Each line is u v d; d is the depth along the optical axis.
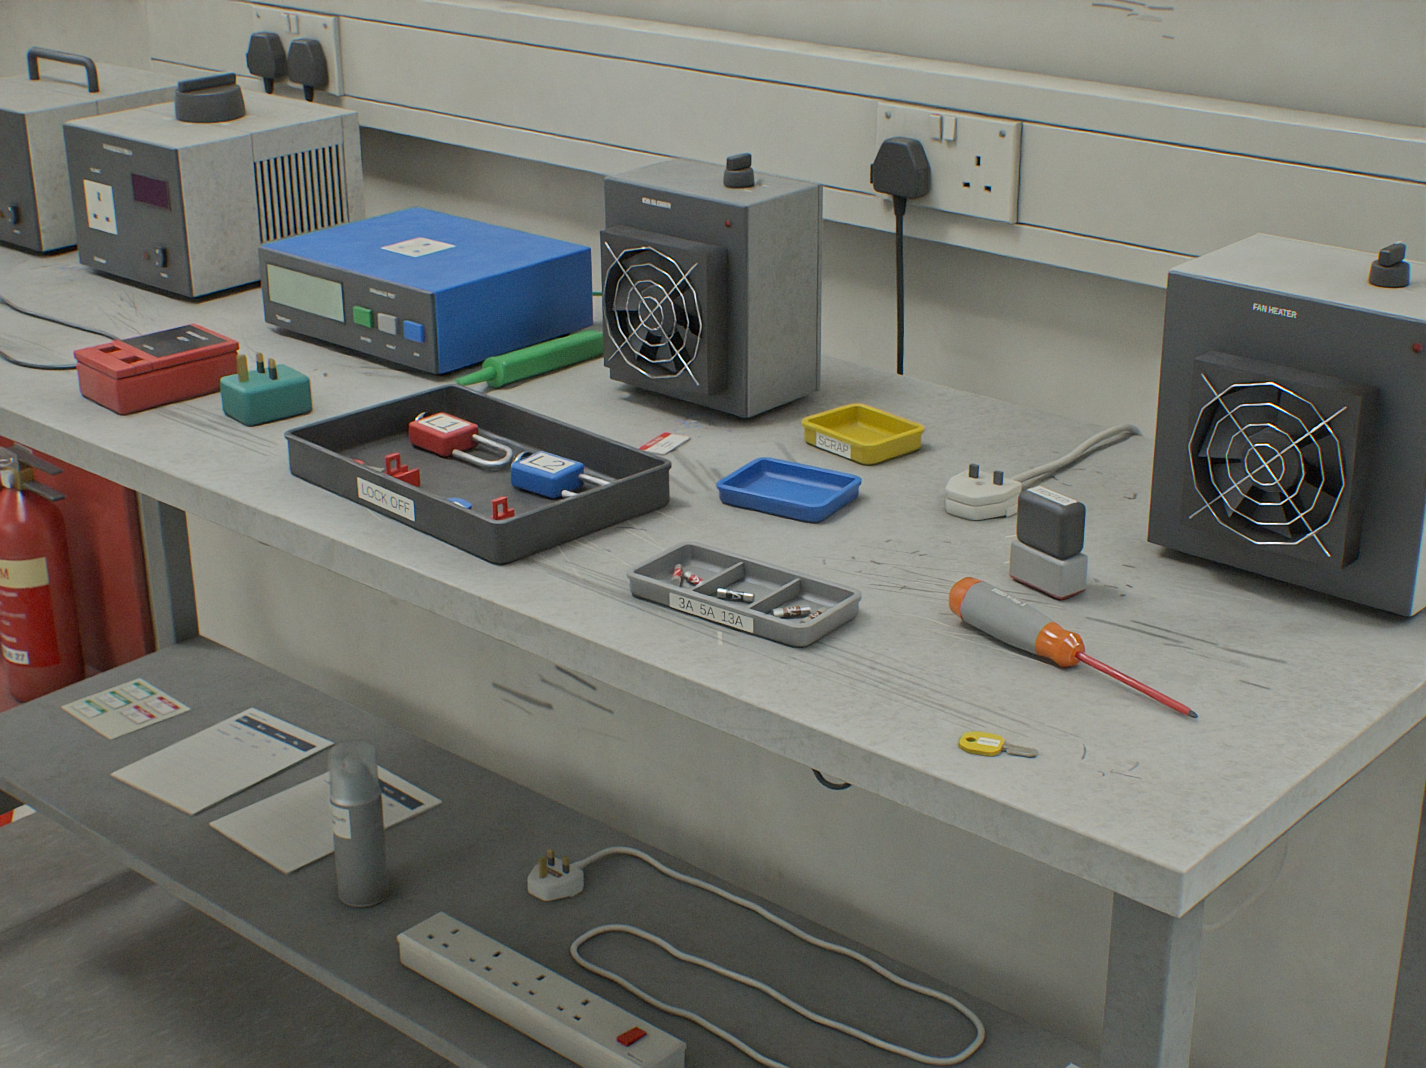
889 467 1.676
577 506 1.534
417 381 1.886
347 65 2.340
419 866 2.246
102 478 3.024
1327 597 1.439
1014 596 1.376
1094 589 1.455
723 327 1.739
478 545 1.510
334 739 2.511
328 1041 2.392
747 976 2.053
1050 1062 1.923
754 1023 1.983
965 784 1.207
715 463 1.688
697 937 2.117
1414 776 1.760
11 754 2.484
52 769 2.449
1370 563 1.392
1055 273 1.851
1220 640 1.378
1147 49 1.725
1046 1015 2.124
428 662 2.658
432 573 1.491
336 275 1.928
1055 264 1.790
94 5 2.723
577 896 2.189
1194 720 1.276
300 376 1.797
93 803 2.375
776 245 1.732
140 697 2.611
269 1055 2.369
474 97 2.216
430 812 2.351
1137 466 1.673
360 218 2.246
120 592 3.087
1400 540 1.373
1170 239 1.708
